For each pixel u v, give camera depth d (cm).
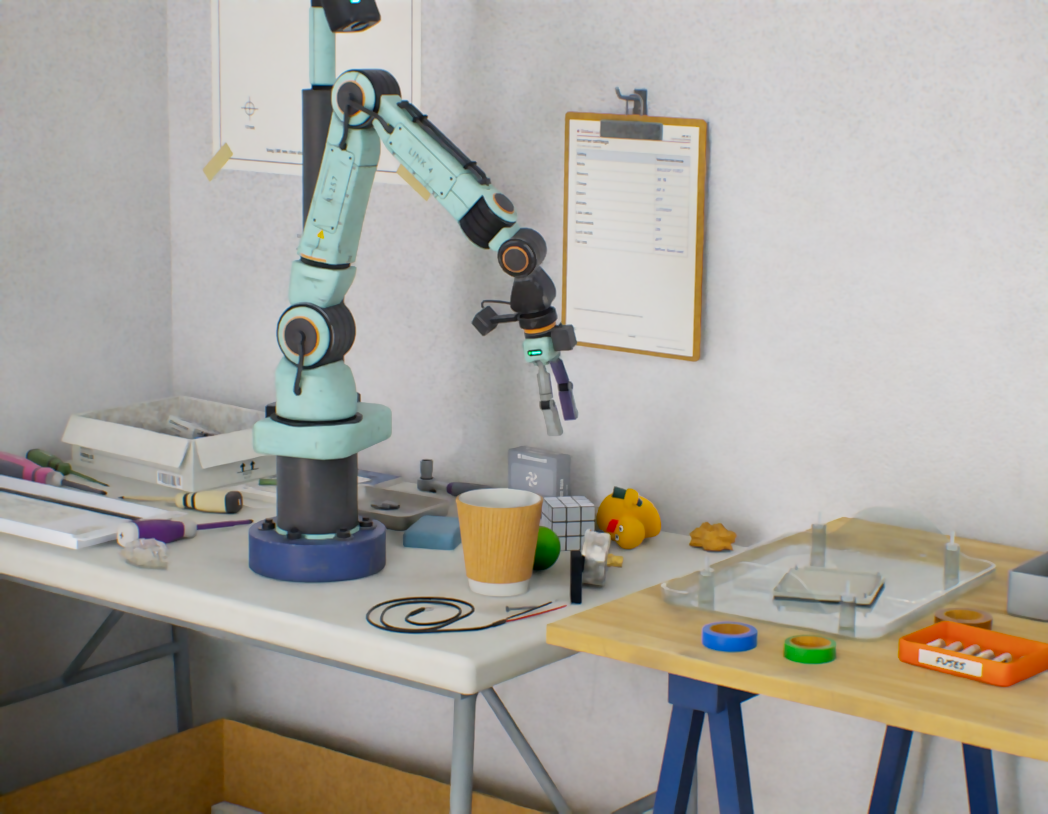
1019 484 270.8
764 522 294.1
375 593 266.6
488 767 329.7
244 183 343.8
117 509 304.0
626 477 306.9
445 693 249.8
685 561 282.8
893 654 224.7
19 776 344.2
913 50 271.5
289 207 338.7
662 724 309.0
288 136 336.5
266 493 312.7
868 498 284.0
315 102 276.6
